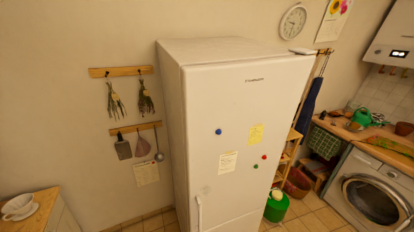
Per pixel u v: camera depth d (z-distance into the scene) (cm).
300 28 143.5
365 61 194.5
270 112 86.5
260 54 79.2
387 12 170.4
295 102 89.2
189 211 105.4
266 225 192.9
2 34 90.6
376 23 172.5
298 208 210.2
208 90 67.6
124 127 132.2
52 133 118.8
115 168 149.5
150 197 182.8
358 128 180.2
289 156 191.7
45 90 106.0
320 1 140.7
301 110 192.5
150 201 185.8
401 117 189.8
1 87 99.7
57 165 130.8
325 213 207.3
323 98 202.6
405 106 186.1
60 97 110.0
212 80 66.0
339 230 193.7
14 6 87.5
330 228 194.6
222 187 104.2
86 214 163.0
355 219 193.1
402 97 186.7
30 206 116.6
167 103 114.1
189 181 91.0
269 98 81.5
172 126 111.3
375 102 204.5
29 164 124.0
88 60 105.3
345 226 197.5
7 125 109.0
